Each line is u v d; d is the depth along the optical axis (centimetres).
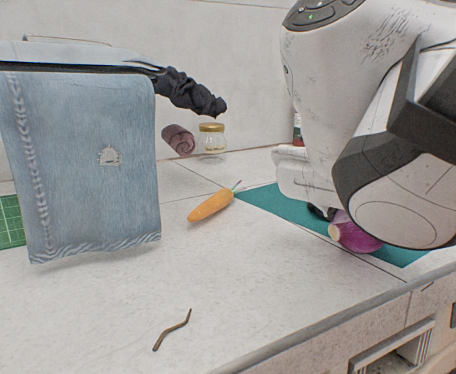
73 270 47.5
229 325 38.4
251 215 64.5
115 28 80.9
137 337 36.6
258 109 106.5
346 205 26.5
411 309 47.5
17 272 46.9
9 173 78.5
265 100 106.9
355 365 49.3
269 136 111.5
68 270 47.5
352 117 32.3
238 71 99.6
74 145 44.6
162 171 87.2
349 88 30.0
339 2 27.0
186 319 38.6
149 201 49.9
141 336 36.8
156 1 83.7
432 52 26.2
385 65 29.0
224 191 66.6
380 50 28.0
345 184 25.6
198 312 40.3
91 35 78.9
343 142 35.1
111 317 39.3
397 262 50.8
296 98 33.4
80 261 49.5
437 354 62.4
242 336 37.0
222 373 32.9
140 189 48.8
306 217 64.1
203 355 34.6
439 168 20.6
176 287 44.4
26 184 42.4
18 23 72.1
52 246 45.0
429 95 18.8
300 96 32.6
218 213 65.1
